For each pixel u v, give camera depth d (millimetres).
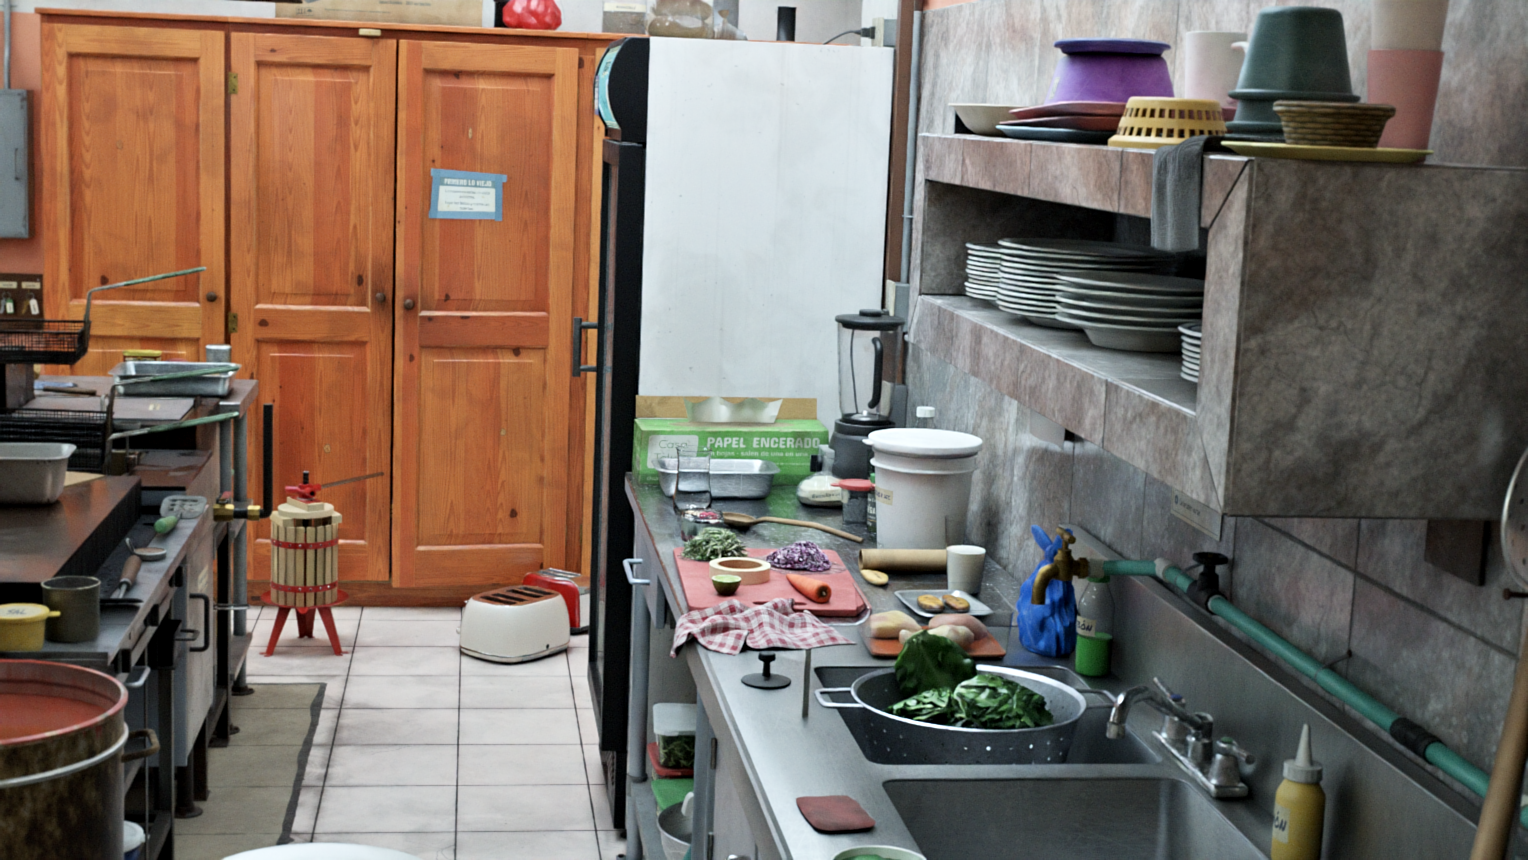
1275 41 2024
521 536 6799
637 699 4539
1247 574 2557
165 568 3710
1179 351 2444
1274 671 2417
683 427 4404
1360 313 1823
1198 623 2637
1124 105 2349
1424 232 1820
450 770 5204
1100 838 2550
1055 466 3402
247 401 5455
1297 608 2402
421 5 6571
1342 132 1810
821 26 7264
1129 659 2952
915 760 2734
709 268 4555
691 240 4539
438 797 4999
